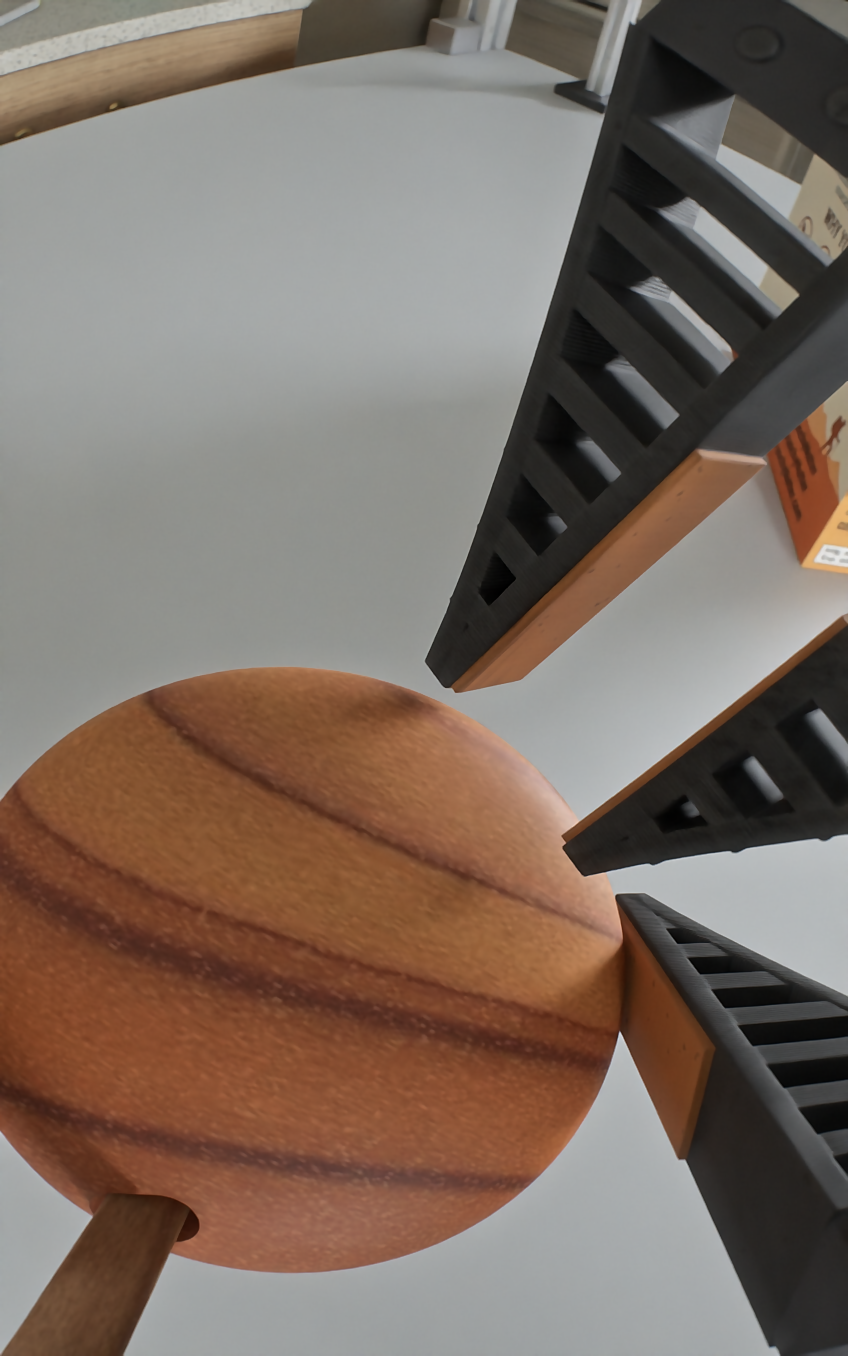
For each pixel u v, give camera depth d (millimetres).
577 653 502
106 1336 90
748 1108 91
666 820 107
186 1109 107
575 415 104
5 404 550
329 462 556
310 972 111
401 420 585
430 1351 307
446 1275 326
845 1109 89
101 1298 95
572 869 123
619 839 109
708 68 87
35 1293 297
